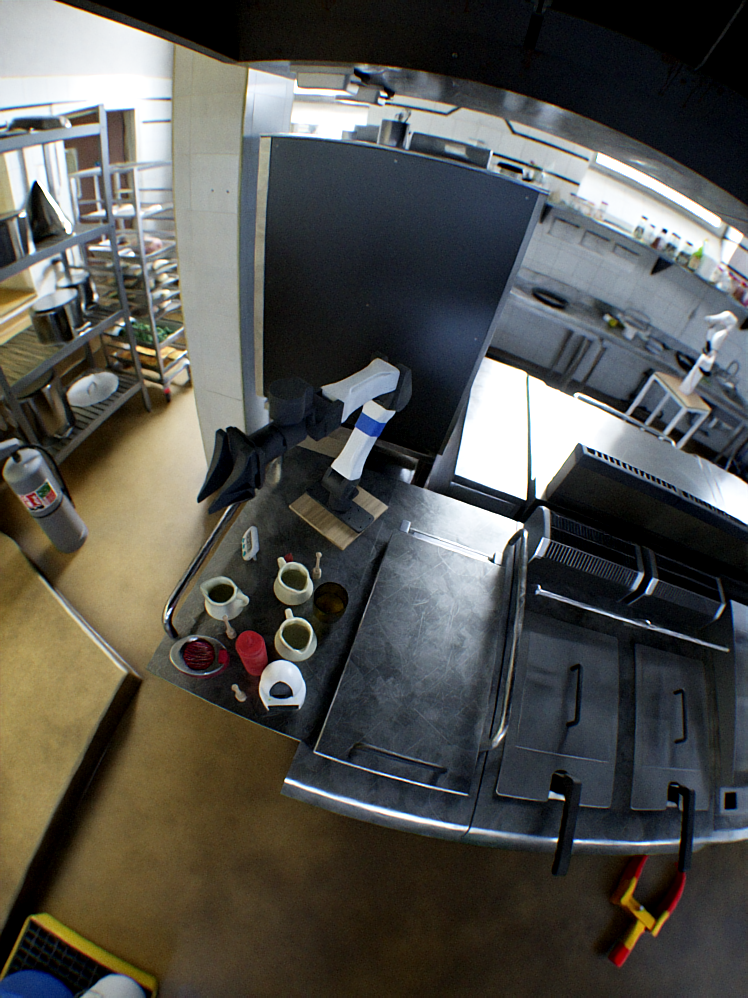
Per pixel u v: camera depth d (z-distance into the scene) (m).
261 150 0.863
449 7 0.299
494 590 0.952
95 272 1.865
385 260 1.053
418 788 0.657
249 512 1.023
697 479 1.552
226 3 0.326
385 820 0.627
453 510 1.145
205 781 1.225
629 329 2.638
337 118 2.547
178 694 1.428
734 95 0.236
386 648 0.816
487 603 0.925
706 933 0.779
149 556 1.807
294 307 1.259
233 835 1.108
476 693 0.775
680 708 0.802
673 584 0.936
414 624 0.863
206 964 0.725
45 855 0.795
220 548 0.939
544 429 1.511
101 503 1.940
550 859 1.146
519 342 3.593
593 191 2.384
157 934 0.762
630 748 0.736
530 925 0.940
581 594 1.022
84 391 2.099
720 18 0.159
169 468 2.183
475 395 1.571
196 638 0.760
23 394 1.520
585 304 3.022
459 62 0.406
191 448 2.311
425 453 1.640
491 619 0.898
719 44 0.188
